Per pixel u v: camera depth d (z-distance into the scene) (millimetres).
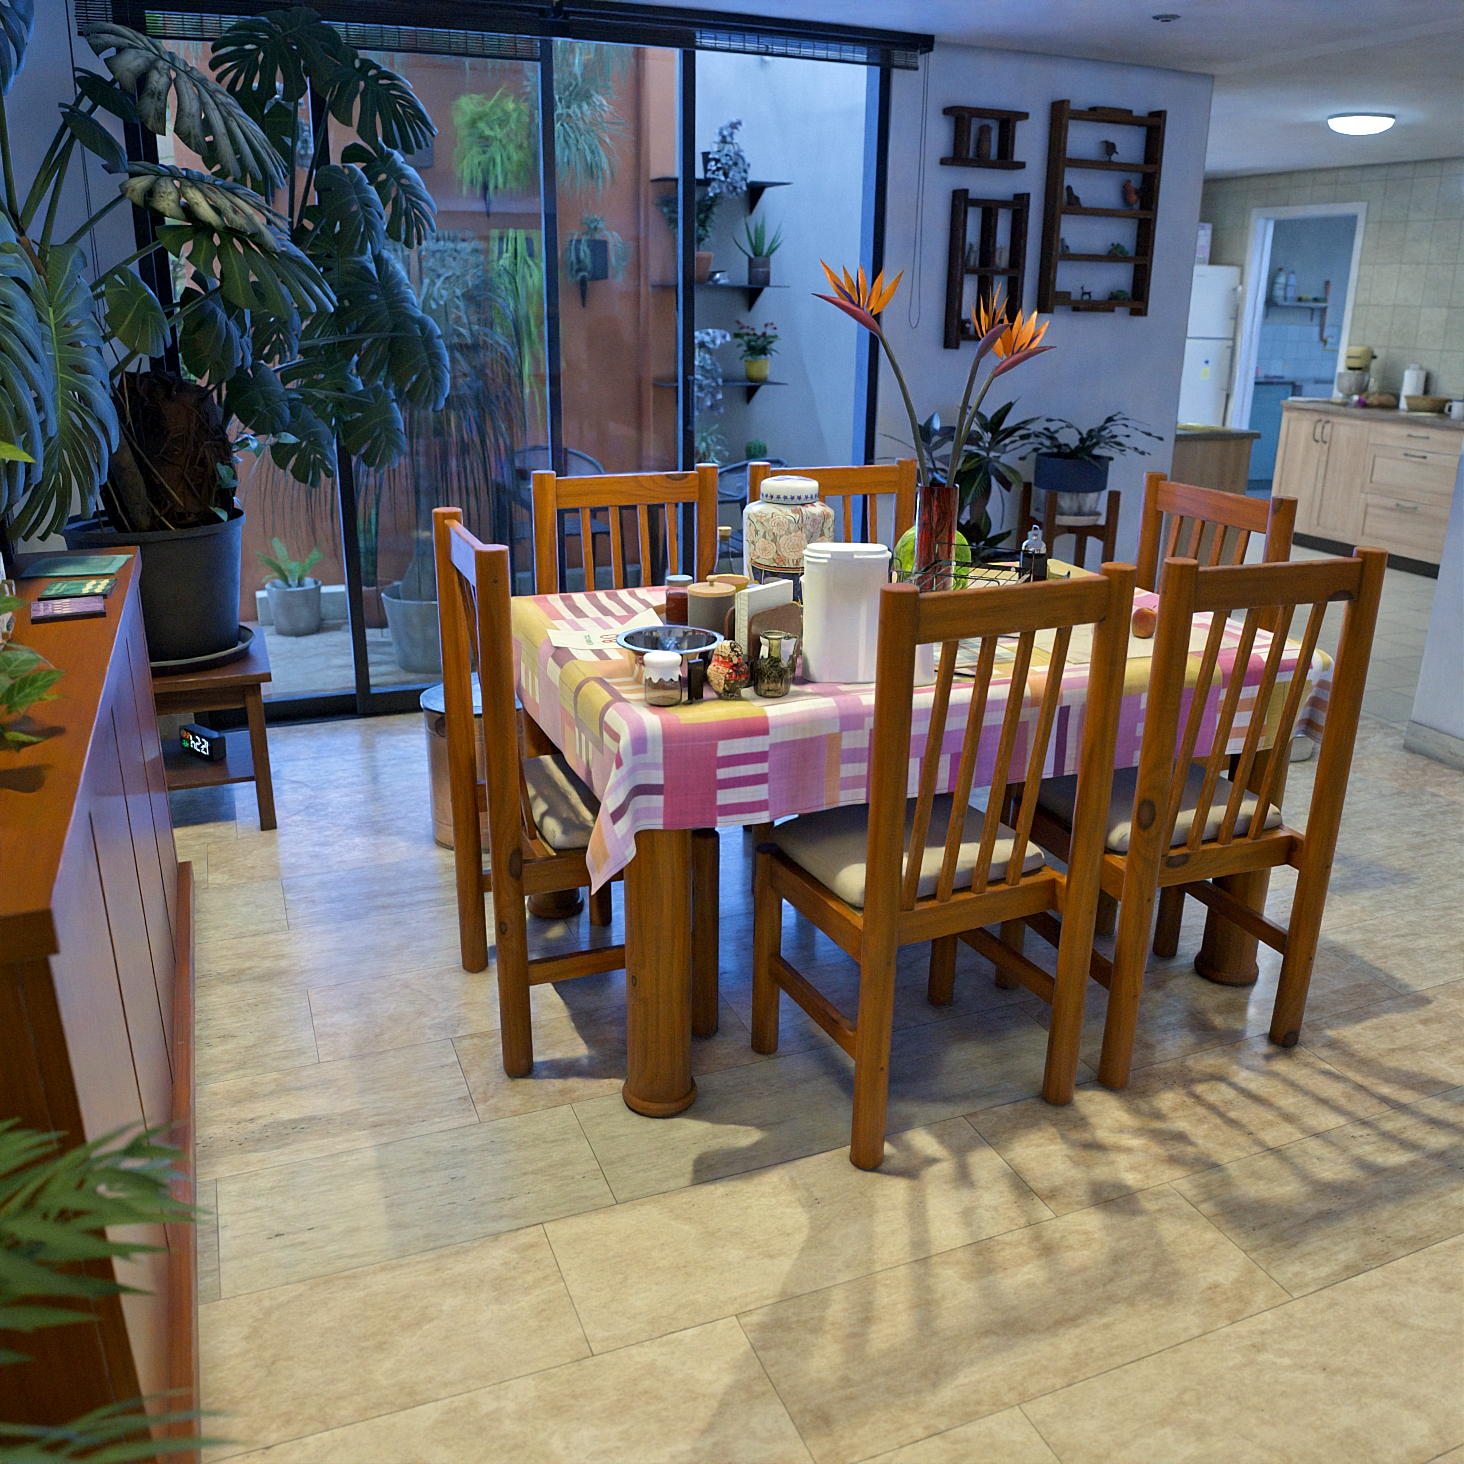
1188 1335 1822
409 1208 2067
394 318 3841
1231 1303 1882
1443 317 7328
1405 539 7173
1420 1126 2297
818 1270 1948
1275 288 10322
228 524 3320
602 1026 2604
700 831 2457
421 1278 1917
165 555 3211
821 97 6032
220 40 3448
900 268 4705
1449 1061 2499
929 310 4803
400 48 3782
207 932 2955
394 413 3944
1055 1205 2095
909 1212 2077
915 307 4778
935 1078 2443
